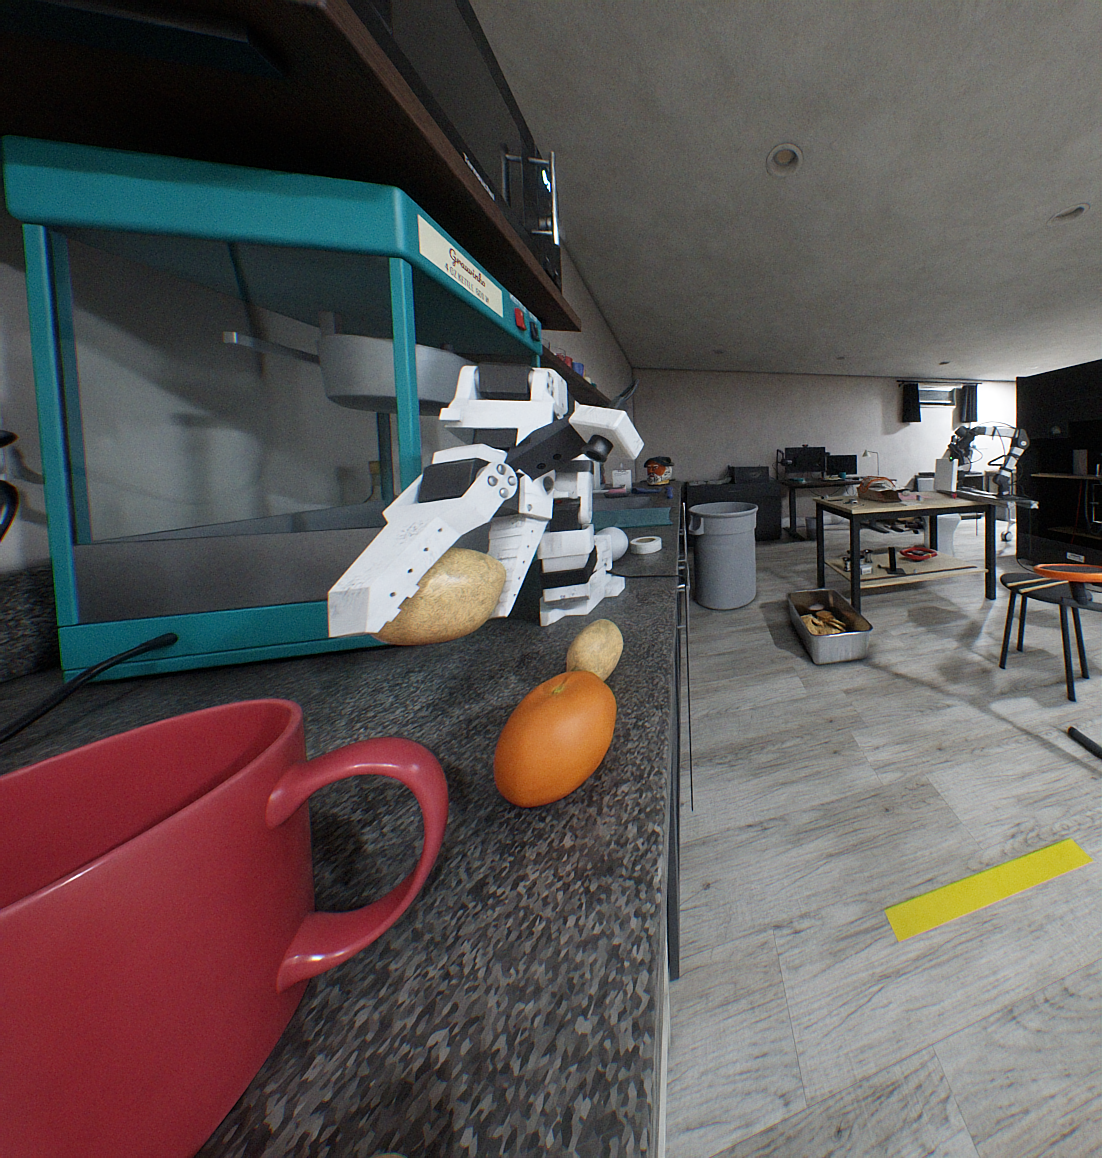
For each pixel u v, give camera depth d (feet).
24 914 0.217
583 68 3.134
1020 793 3.155
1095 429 8.731
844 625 6.001
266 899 0.321
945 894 2.448
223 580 0.917
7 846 0.309
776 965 2.128
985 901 2.404
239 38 0.697
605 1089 0.300
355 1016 0.343
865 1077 1.738
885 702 4.349
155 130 0.919
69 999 0.229
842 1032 1.875
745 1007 1.969
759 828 2.914
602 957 0.379
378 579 0.403
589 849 0.485
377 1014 0.344
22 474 0.965
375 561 0.424
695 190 4.597
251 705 0.398
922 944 2.203
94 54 0.749
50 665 0.974
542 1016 0.340
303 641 0.957
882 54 3.083
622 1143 0.276
